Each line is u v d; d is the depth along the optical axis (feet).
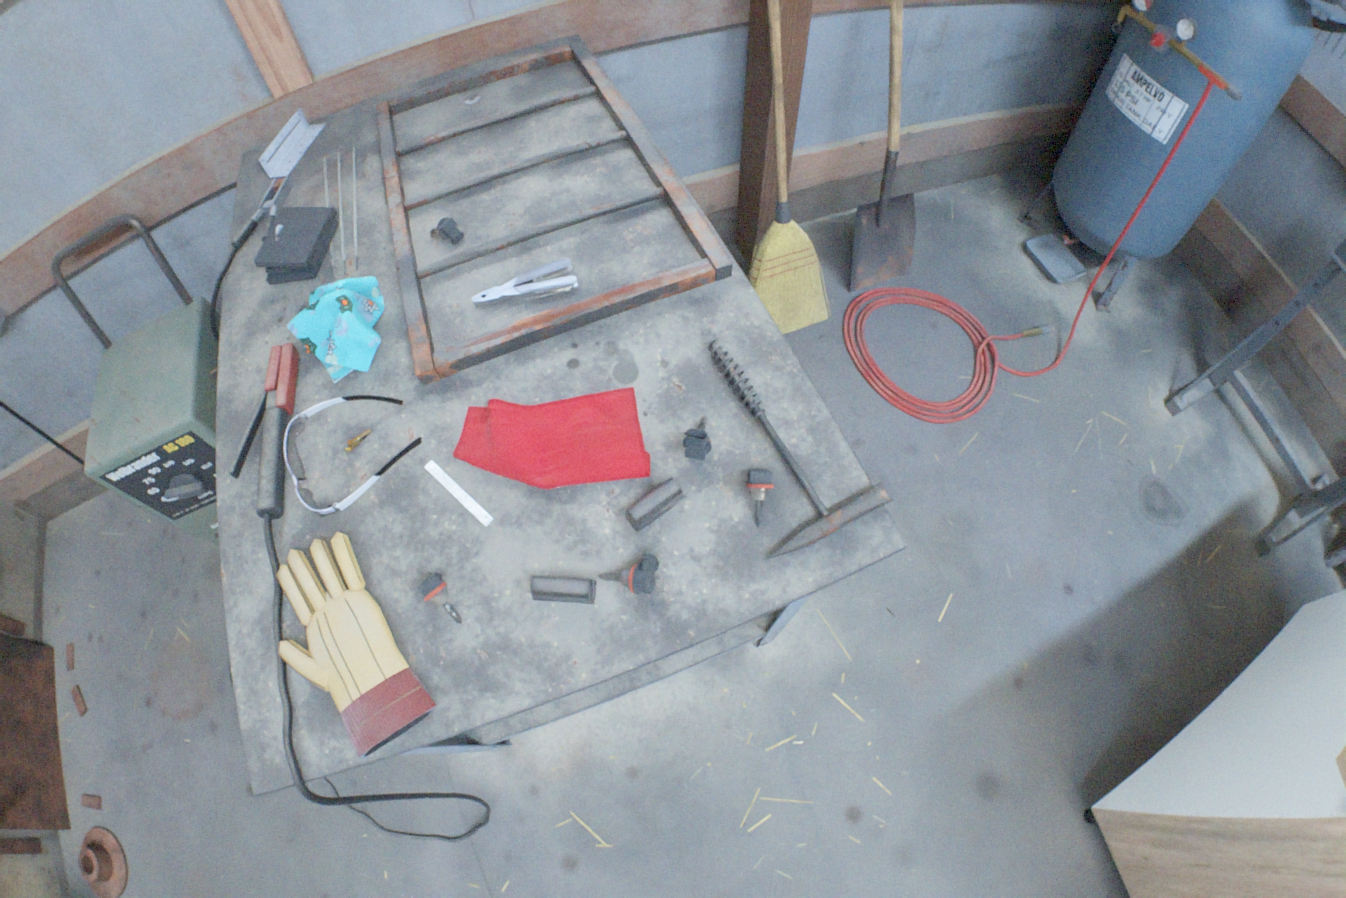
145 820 3.701
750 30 4.189
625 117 3.031
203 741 4.094
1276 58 3.003
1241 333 5.888
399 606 1.953
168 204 3.356
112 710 4.139
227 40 2.799
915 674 4.377
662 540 2.053
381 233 2.799
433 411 2.306
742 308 2.499
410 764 4.116
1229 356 4.827
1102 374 5.609
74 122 2.572
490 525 2.087
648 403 2.299
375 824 3.860
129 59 2.510
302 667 1.777
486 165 3.006
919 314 5.961
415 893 3.654
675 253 2.651
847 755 4.123
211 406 3.506
